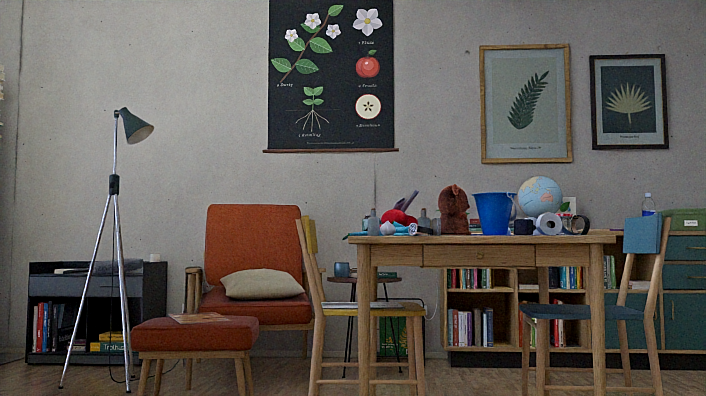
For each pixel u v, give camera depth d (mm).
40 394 2971
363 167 4081
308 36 4165
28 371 3534
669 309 3547
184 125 4189
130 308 4093
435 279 3990
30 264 3780
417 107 4089
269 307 3157
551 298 3718
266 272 3426
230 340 2527
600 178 3970
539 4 4089
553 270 3749
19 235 4206
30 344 3775
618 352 3548
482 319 3703
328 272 4041
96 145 4220
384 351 3730
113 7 4292
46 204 4210
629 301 3566
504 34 4088
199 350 2525
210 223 3748
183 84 4212
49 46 4301
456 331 3670
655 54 3987
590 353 3606
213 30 4229
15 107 4282
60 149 4235
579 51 4045
